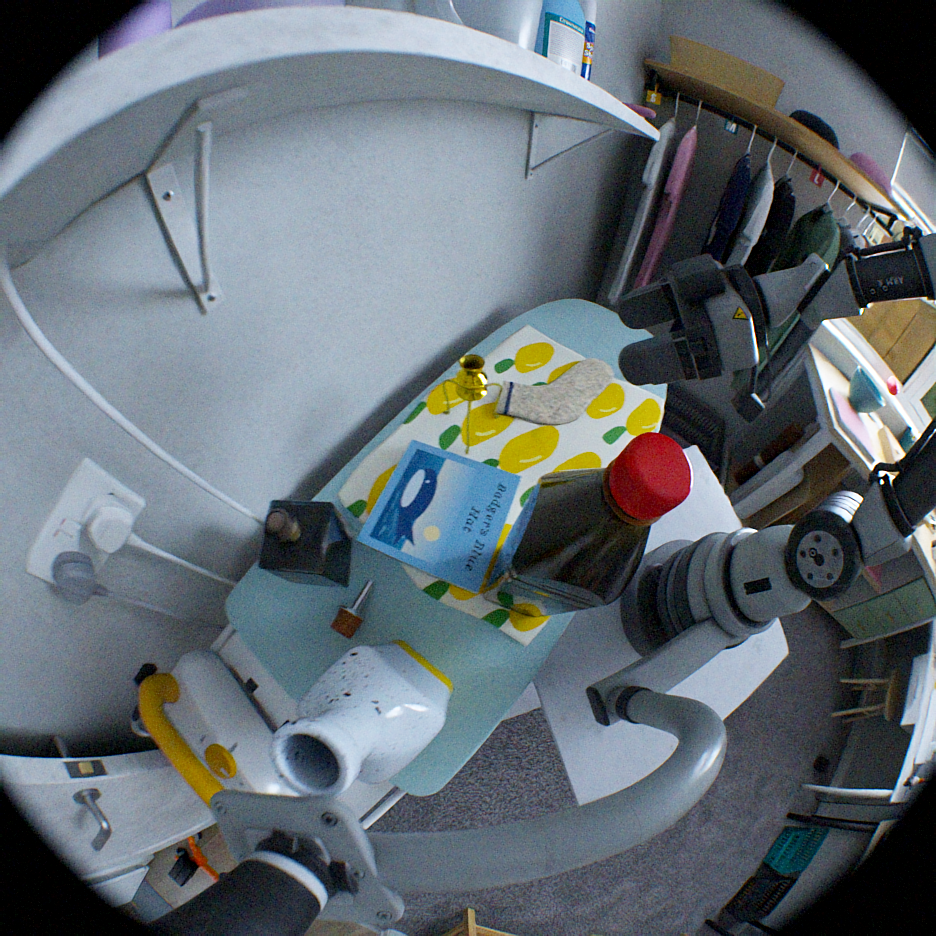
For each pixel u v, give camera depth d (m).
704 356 0.200
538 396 0.481
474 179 0.348
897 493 0.072
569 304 0.635
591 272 1.091
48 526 0.111
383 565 0.357
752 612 0.200
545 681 0.336
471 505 0.377
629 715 0.171
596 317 0.615
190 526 0.287
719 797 0.585
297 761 0.088
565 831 0.054
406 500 0.380
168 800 0.205
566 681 0.335
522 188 0.441
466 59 0.059
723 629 0.229
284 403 0.338
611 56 0.267
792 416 1.023
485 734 0.263
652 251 0.746
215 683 0.235
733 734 0.756
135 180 0.076
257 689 0.278
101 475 0.160
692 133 0.398
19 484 0.080
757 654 0.318
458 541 0.354
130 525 0.183
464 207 0.375
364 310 0.362
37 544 0.099
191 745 0.172
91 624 0.169
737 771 0.638
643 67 0.351
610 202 0.823
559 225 0.640
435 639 0.317
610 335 0.584
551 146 0.407
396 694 0.156
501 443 0.443
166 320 0.169
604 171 0.640
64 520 0.127
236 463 0.316
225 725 0.200
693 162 0.597
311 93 0.081
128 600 0.200
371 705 0.141
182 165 0.099
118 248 0.099
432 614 0.331
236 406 0.281
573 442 0.446
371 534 0.358
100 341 0.123
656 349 0.200
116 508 0.171
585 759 0.277
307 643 0.305
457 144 0.280
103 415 0.150
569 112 0.232
